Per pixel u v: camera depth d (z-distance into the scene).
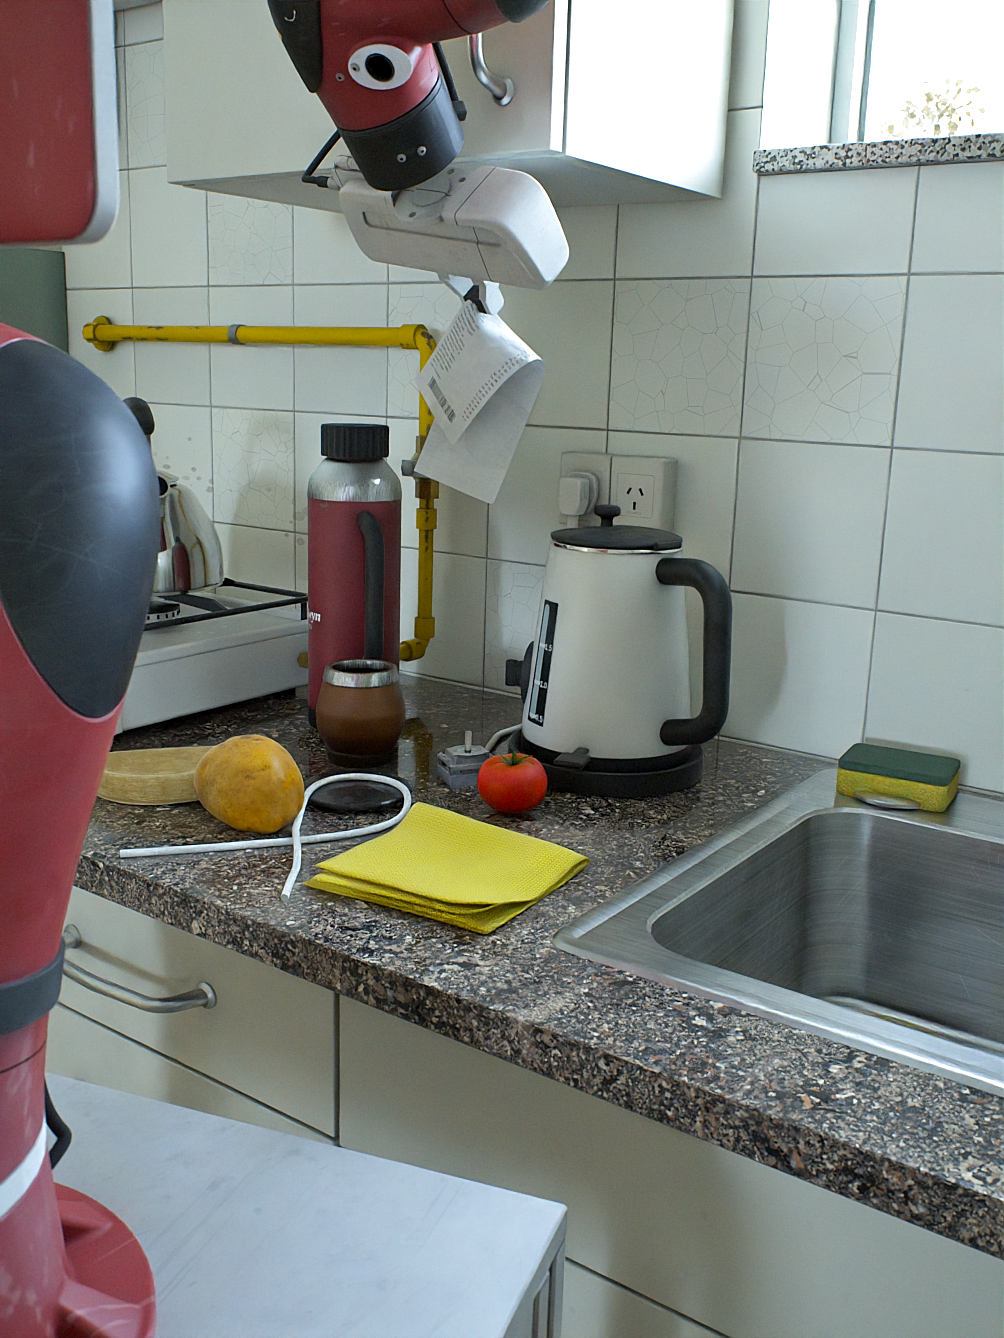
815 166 1.133
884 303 1.136
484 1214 0.569
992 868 1.033
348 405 1.522
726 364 1.234
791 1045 0.704
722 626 1.053
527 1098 0.784
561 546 1.111
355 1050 0.867
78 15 0.321
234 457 1.651
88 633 0.413
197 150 1.181
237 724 1.295
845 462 1.182
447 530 1.468
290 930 0.828
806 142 1.256
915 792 1.091
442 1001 0.756
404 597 1.523
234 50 1.133
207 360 1.649
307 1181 0.588
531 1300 0.535
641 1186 0.744
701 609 1.295
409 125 0.880
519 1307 0.518
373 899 0.874
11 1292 0.440
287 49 0.848
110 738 0.439
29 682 0.398
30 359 0.444
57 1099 0.647
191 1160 0.601
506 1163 0.803
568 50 0.965
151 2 1.575
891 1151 0.609
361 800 1.048
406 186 0.915
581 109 0.988
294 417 1.579
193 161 1.186
